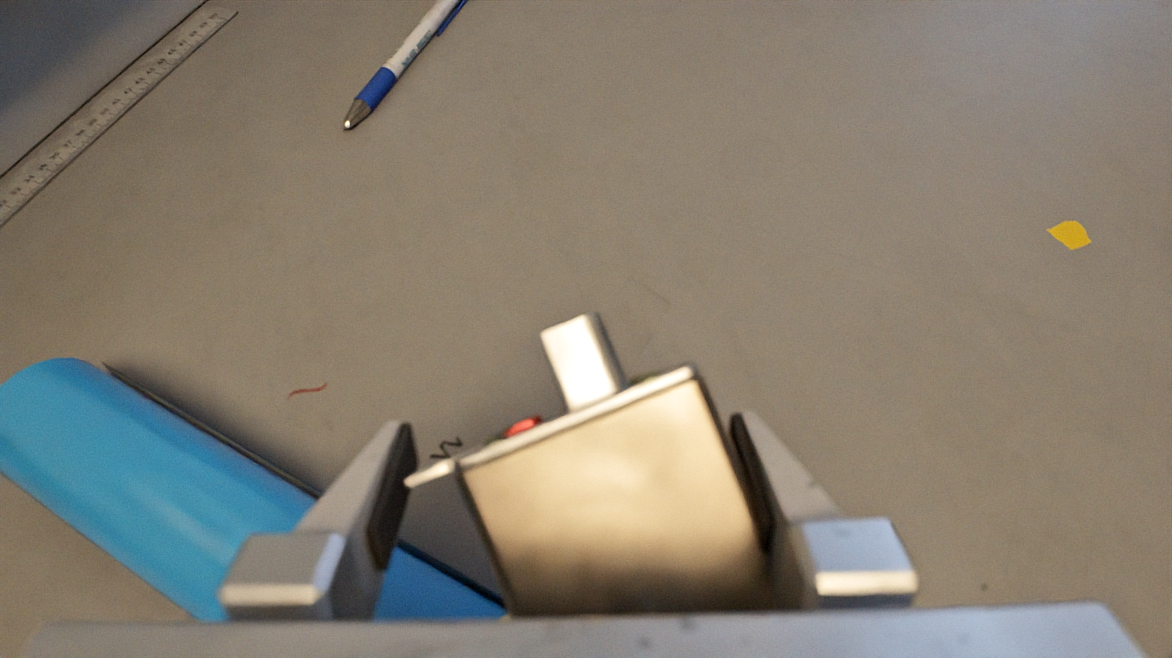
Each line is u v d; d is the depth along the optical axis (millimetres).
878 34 376
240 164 365
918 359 272
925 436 255
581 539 107
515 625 77
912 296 287
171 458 223
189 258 333
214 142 377
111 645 76
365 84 391
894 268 295
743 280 298
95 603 249
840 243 304
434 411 278
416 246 324
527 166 345
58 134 392
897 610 77
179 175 365
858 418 261
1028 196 309
